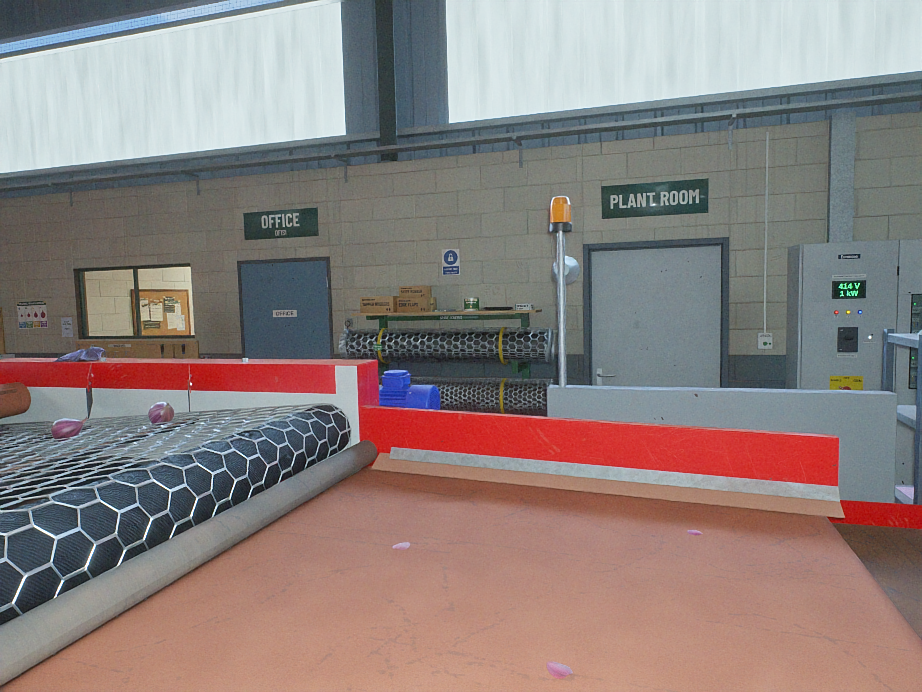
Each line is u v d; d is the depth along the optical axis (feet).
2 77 22.662
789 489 5.948
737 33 15.542
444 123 17.575
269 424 6.448
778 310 15.429
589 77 16.643
